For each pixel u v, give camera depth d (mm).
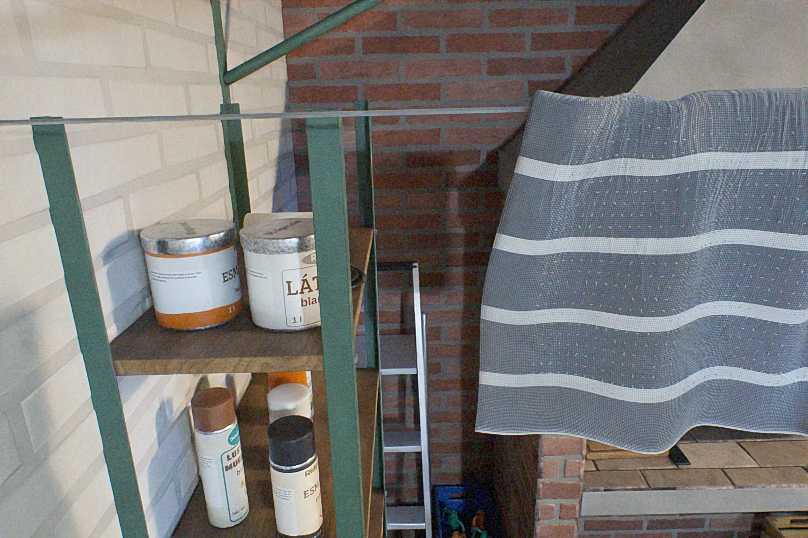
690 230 400
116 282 677
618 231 416
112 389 615
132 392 712
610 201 412
